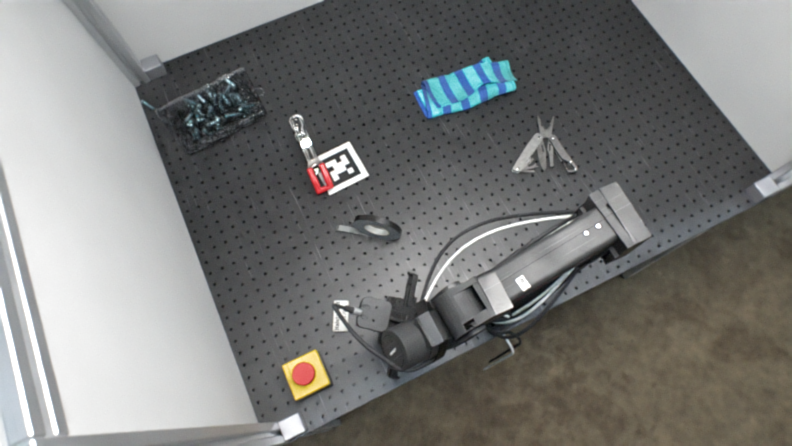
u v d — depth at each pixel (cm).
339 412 97.8
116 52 113.2
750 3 101.6
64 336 48.4
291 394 99.0
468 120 118.9
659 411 168.0
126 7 108.5
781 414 167.3
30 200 53.5
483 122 118.7
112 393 52.1
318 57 125.3
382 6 130.3
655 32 126.7
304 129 109.7
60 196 60.4
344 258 108.0
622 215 67.7
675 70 122.9
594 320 178.1
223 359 93.7
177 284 87.4
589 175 113.9
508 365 173.3
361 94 121.6
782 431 165.6
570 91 121.2
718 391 169.9
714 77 116.8
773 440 164.7
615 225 67.5
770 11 98.6
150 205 92.7
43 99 68.2
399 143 117.1
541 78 122.5
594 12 128.9
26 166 55.8
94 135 80.8
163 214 98.1
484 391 170.6
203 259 108.3
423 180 113.9
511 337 83.1
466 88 121.0
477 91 119.7
